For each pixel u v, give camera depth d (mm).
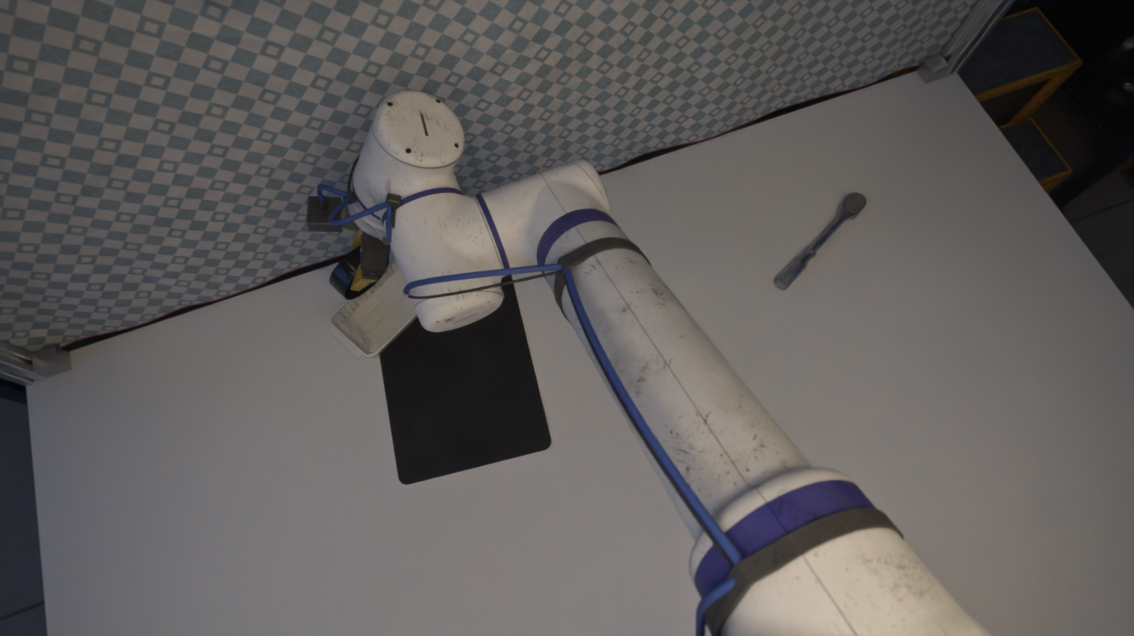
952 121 1302
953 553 1012
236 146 870
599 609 986
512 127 1037
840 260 1193
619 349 530
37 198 825
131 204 888
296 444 1077
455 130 707
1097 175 1888
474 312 719
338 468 1063
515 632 975
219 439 1080
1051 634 971
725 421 447
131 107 757
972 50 1276
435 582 1000
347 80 831
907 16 1164
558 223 661
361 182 748
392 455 1070
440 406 1096
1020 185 1248
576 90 1025
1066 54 1763
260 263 1126
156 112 776
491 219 700
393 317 1147
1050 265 1188
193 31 701
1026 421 1085
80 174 812
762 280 1179
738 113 1252
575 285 603
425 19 798
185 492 1050
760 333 1143
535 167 1162
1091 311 1155
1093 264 1188
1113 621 977
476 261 702
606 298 566
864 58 1243
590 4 876
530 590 996
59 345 1130
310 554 1016
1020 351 1129
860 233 1213
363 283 939
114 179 838
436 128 696
